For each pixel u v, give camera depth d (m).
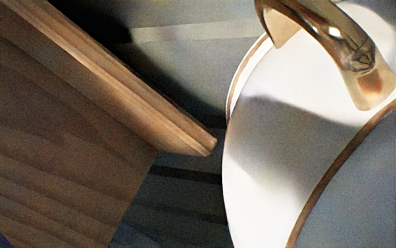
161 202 0.790
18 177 0.472
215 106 0.485
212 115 0.525
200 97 0.484
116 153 0.506
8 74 0.466
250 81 0.201
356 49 0.152
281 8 0.163
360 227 0.244
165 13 0.403
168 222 0.861
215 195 0.670
